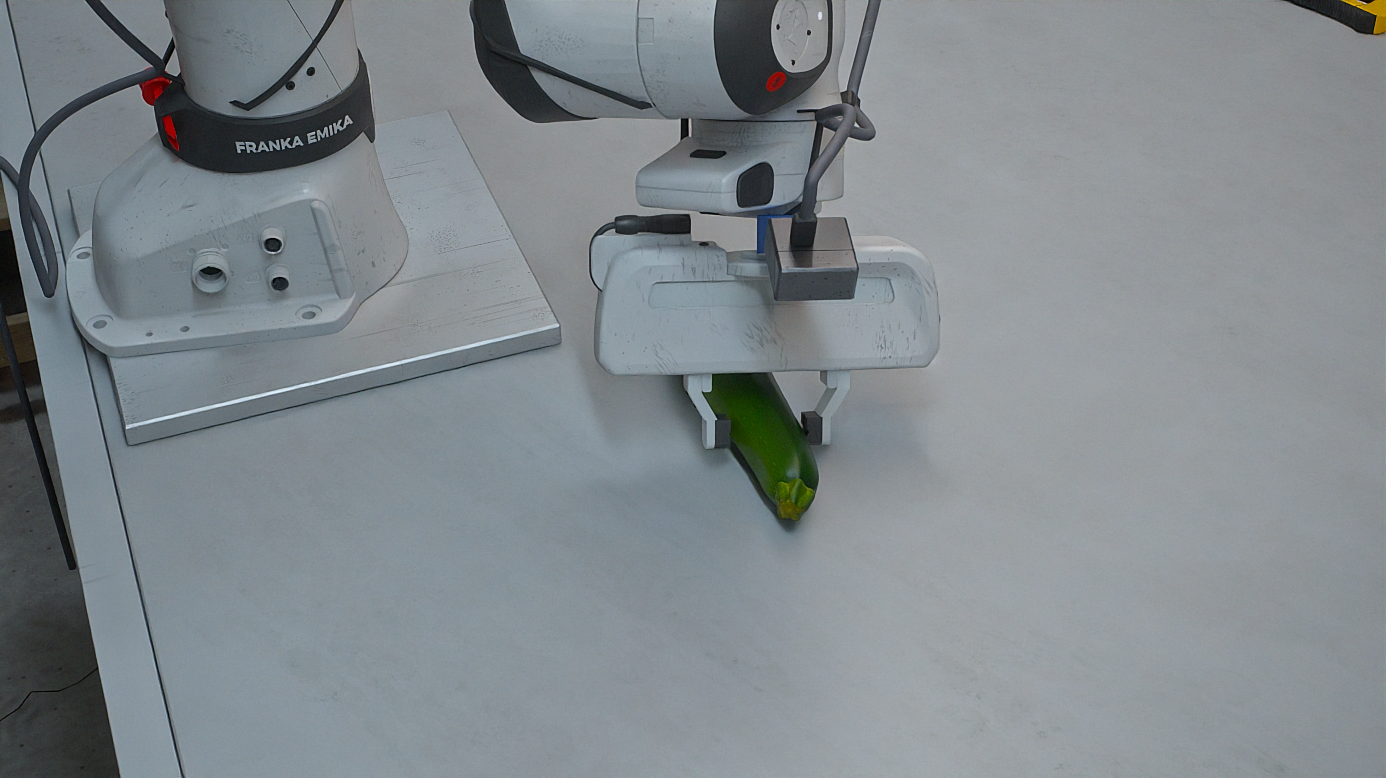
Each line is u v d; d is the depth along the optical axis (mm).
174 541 1215
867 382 1315
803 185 1174
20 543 2475
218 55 1249
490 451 1271
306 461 1267
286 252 1323
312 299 1347
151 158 1326
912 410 1294
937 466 1253
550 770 1078
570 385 1319
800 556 1196
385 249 1373
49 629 2365
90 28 1678
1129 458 1256
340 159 1315
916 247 1425
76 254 1397
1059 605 1162
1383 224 1437
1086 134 1530
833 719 1101
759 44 1075
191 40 1252
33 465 2583
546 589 1180
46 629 2365
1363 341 1338
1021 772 1071
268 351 1324
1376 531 1203
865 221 1450
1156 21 1654
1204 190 1472
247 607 1173
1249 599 1163
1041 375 1318
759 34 1074
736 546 1204
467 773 1078
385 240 1373
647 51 1086
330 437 1284
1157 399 1297
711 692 1118
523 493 1242
